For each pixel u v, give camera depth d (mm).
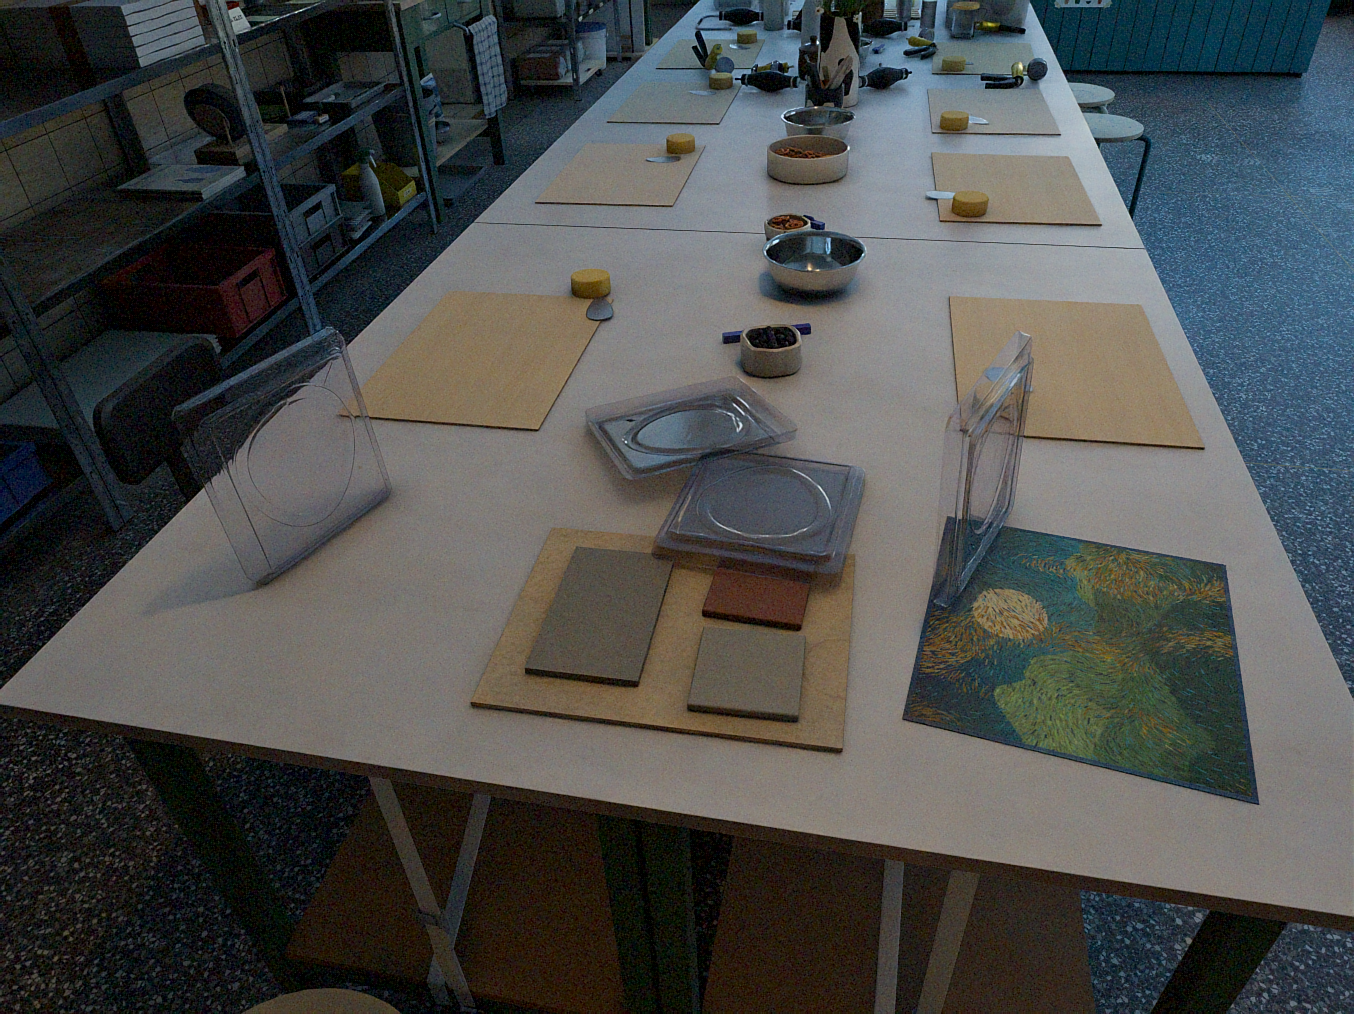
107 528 2402
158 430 1574
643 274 1624
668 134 2279
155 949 1501
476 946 1263
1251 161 4257
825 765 798
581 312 1505
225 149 2916
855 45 2326
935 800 766
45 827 1692
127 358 2638
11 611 2163
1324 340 2918
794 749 813
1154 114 4891
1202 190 3989
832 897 1298
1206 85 5300
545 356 1392
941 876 1316
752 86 2612
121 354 2659
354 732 847
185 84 3082
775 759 805
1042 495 1083
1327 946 1427
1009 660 882
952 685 861
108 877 1607
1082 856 721
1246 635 896
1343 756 783
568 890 1323
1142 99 5122
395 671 905
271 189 2858
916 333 1411
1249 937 809
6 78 2316
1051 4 5383
